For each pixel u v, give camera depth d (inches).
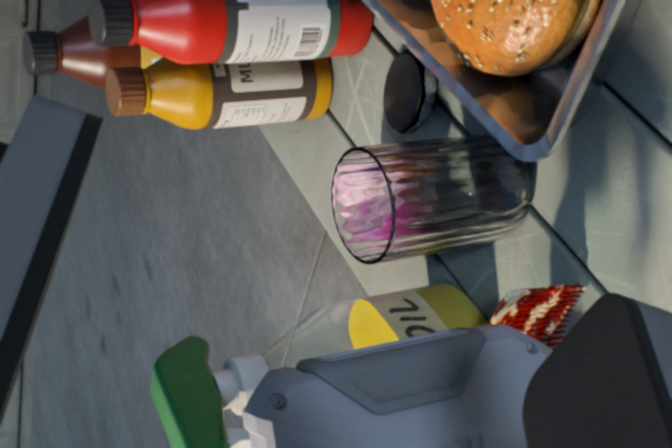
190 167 108.52
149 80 26.49
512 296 19.34
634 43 18.33
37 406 211.10
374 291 28.17
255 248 95.50
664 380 3.70
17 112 172.37
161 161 116.99
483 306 23.61
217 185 102.13
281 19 24.76
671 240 18.17
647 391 3.68
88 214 150.90
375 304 23.14
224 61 25.08
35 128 3.27
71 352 174.36
